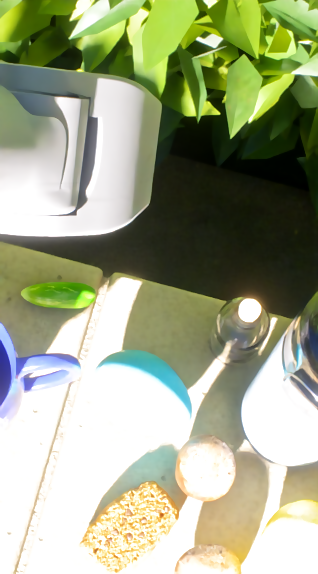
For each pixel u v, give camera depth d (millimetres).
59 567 878
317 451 824
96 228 611
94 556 868
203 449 874
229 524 895
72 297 917
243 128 1149
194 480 873
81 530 887
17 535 884
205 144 1476
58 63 1118
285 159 1456
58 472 899
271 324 942
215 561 851
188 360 930
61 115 566
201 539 890
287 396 710
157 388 863
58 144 565
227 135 1185
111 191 615
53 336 931
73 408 916
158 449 908
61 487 896
